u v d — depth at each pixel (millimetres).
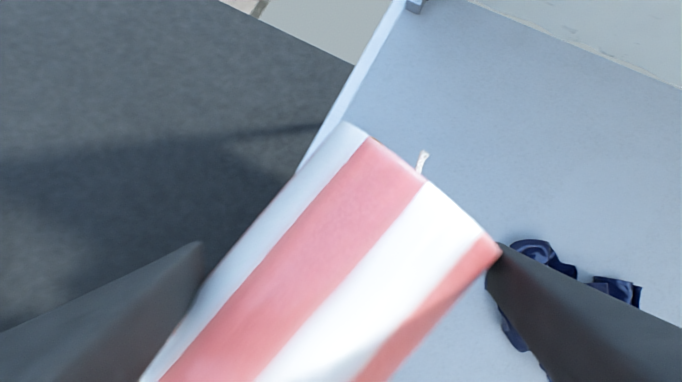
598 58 820
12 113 1793
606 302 86
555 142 795
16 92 1812
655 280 733
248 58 1751
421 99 833
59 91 1795
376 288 102
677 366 64
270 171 1647
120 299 89
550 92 814
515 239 766
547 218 769
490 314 745
